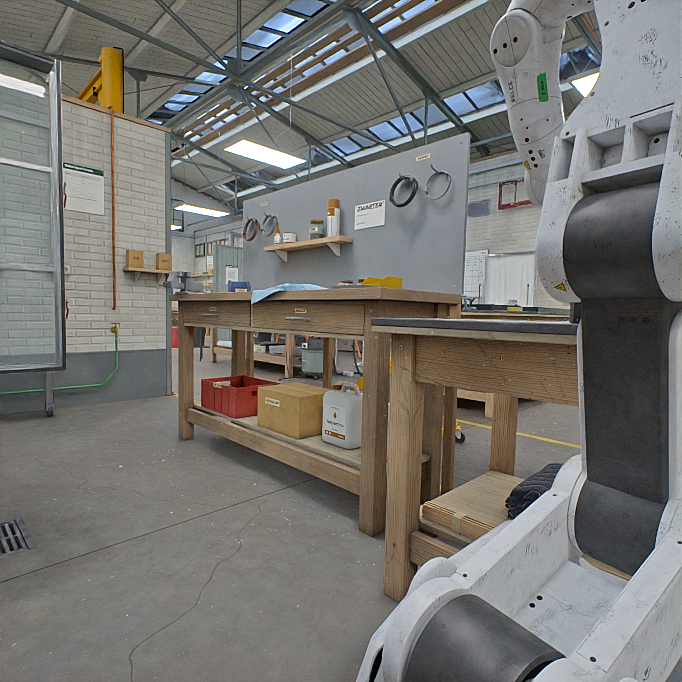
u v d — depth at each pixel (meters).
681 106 0.511
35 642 1.049
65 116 3.371
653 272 0.523
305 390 2.169
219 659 1.011
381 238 2.120
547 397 0.935
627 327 0.588
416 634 0.515
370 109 9.068
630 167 0.564
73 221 3.458
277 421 2.124
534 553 0.641
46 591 1.237
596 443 0.656
